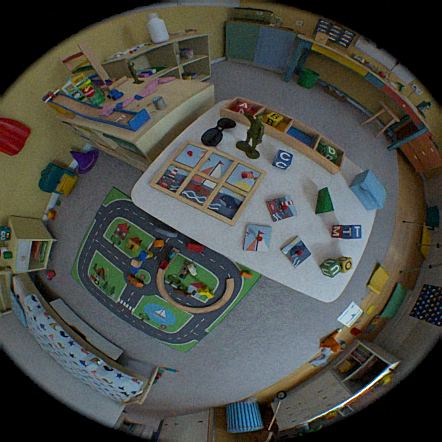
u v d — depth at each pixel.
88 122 0.364
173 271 0.804
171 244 0.819
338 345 0.579
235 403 0.602
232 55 0.911
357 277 0.783
